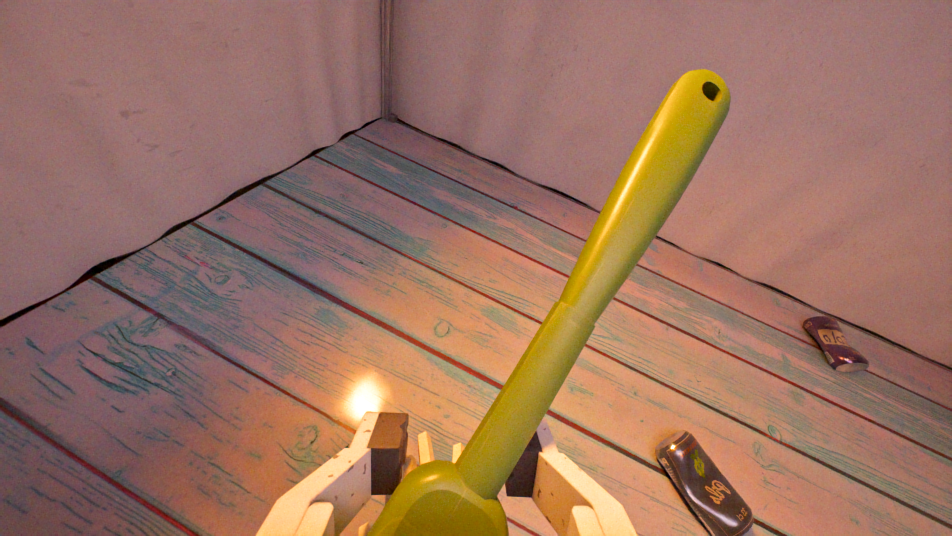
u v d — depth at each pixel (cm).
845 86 50.4
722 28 51.6
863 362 60.5
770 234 69.5
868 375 64.6
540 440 9.7
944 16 42.6
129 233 43.8
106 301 40.3
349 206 61.4
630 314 60.2
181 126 44.1
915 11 43.4
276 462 33.9
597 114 67.7
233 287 45.4
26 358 34.7
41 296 38.4
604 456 42.2
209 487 31.5
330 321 45.5
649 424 46.6
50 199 35.9
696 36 53.6
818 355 65.0
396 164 74.0
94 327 38.1
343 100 71.8
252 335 41.8
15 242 34.5
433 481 8.4
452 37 68.8
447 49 70.7
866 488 48.1
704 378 54.4
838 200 60.4
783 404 54.8
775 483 45.3
